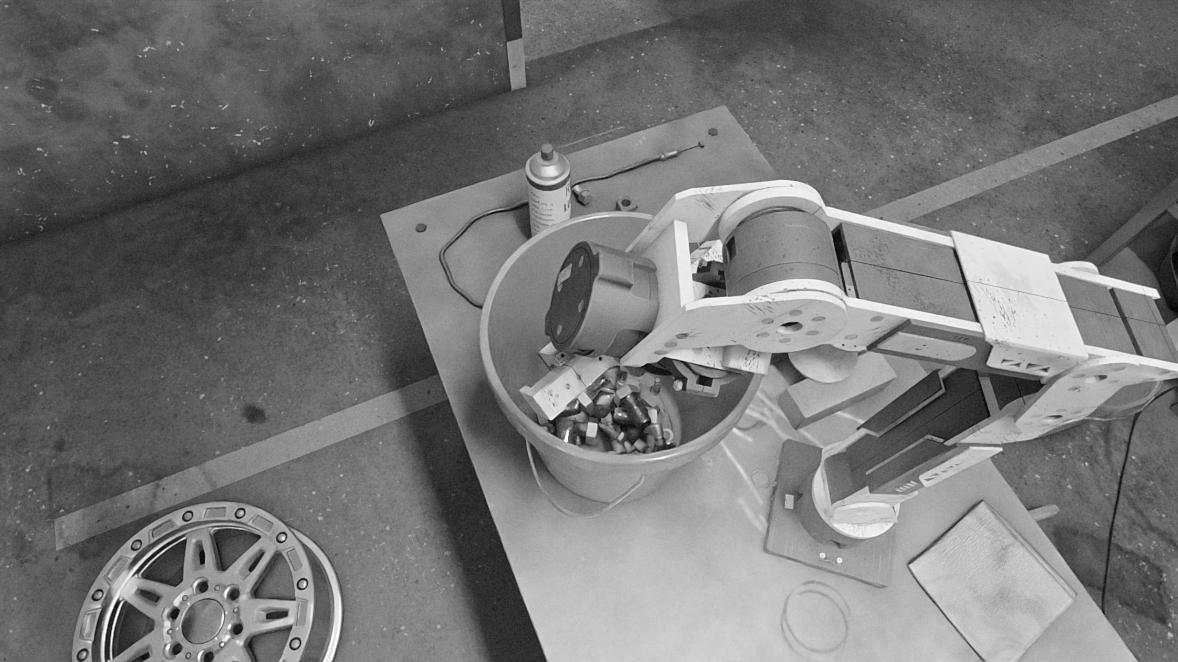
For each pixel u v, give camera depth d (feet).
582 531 2.577
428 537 5.201
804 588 2.486
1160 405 5.830
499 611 4.949
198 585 4.511
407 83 6.948
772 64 7.896
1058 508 5.150
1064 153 7.284
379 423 5.647
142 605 4.399
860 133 7.373
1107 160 7.250
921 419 1.785
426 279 3.125
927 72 7.882
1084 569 5.143
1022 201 6.940
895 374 2.758
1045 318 1.185
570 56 7.907
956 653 2.382
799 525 2.547
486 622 4.911
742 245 1.076
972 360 1.187
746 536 2.577
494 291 2.031
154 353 5.935
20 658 4.725
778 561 2.533
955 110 7.578
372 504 5.318
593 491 2.397
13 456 5.452
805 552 2.498
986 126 7.464
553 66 7.818
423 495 5.360
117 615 4.422
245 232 6.595
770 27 8.227
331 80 6.550
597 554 2.536
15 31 5.034
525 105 7.499
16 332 6.016
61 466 5.420
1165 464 5.565
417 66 6.830
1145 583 5.094
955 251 1.207
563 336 1.182
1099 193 7.015
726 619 2.431
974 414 1.580
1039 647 2.394
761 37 8.131
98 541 5.137
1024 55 8.071
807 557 2.490
